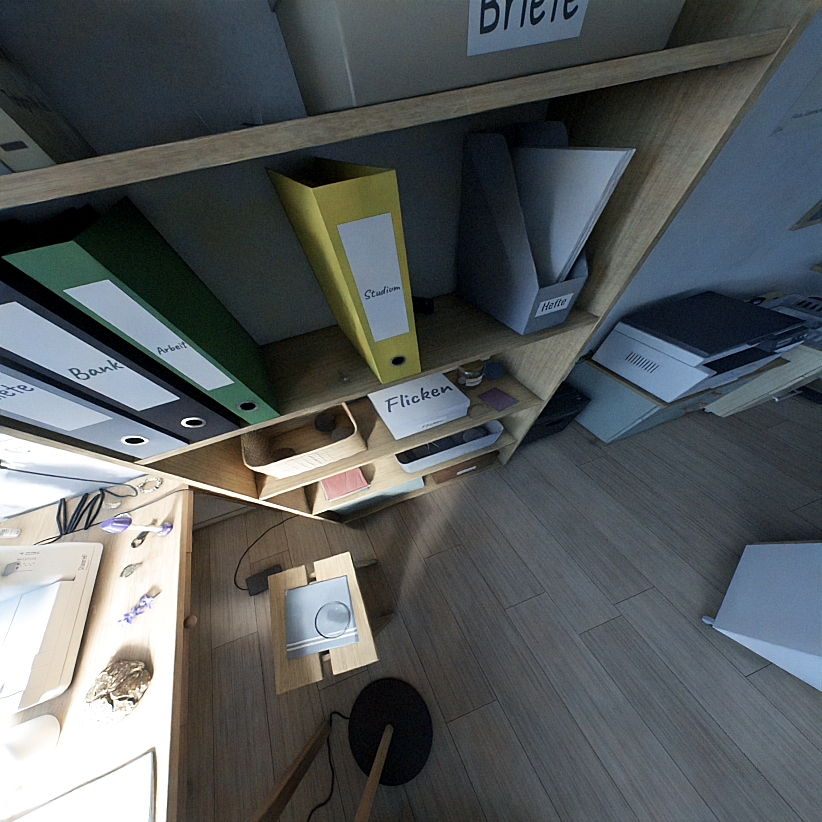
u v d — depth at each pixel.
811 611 0.749
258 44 0.303
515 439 1.140
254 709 0.995
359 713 0.945
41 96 0.233
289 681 0.727
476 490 1.428
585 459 1.466
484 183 0.426
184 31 0.282
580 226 0.392
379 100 0.221
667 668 0.936
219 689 1.043
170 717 0.518
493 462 1.410
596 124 0.394
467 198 0.474
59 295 0.230
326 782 0.867
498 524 1.306
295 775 0.723
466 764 0.856
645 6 0.221
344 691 0.997
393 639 1.076
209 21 0.282
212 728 0.977
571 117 0.416
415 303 0.613
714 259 0.987
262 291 0.529
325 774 0.877
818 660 0.687
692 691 0.896
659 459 1.416
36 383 0.285
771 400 1.560
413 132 0.407
